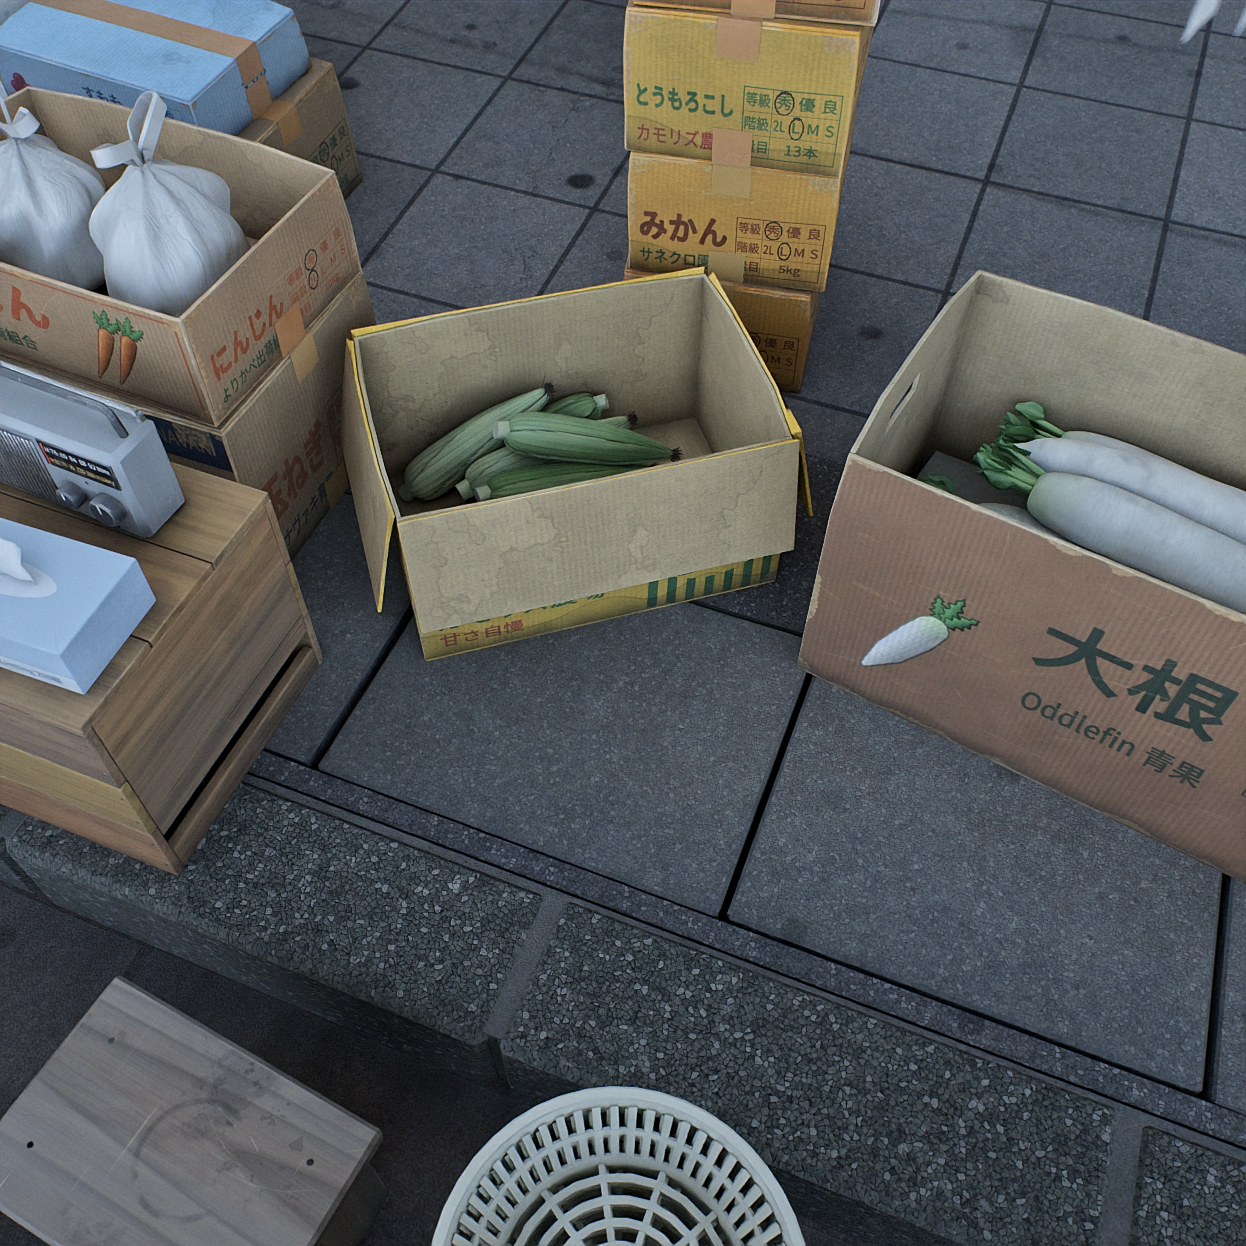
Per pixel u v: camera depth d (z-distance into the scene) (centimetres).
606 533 133.1
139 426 110.6
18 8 188.5
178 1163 100.3
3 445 114.5
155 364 126.9
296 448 147.0
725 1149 90.5
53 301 125.9
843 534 124.1
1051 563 111.3
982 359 142.7
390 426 156.1
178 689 117.1
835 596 131.8
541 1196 93.0
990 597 118.8
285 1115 102.7
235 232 133.3
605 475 151.1
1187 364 129.1
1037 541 110.4
